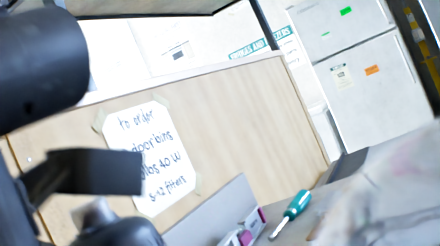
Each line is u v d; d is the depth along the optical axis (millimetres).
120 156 246
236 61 1338
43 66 216
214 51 4849
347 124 3651
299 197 902
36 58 213
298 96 1705
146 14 1600
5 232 189
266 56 1566
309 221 813
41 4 1050
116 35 5295
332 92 3648
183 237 814
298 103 1686
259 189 1181
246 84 1351
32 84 211
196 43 4911
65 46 228
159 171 863
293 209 869
